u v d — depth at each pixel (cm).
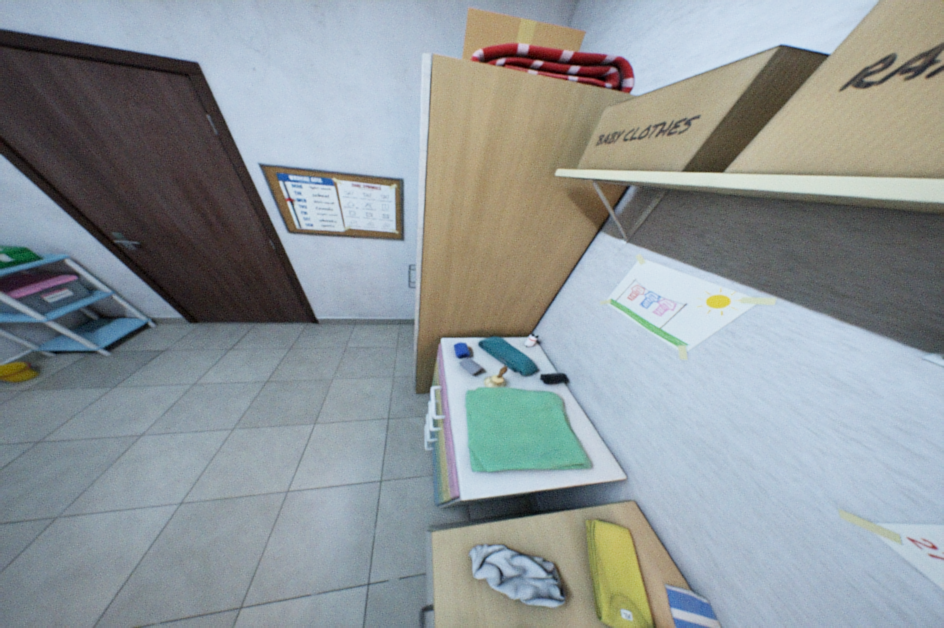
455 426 74.8
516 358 97.5
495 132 56.5
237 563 93.3
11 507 100.1
